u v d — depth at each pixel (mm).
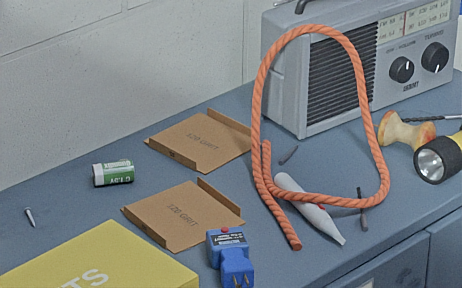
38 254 1481
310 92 1659
